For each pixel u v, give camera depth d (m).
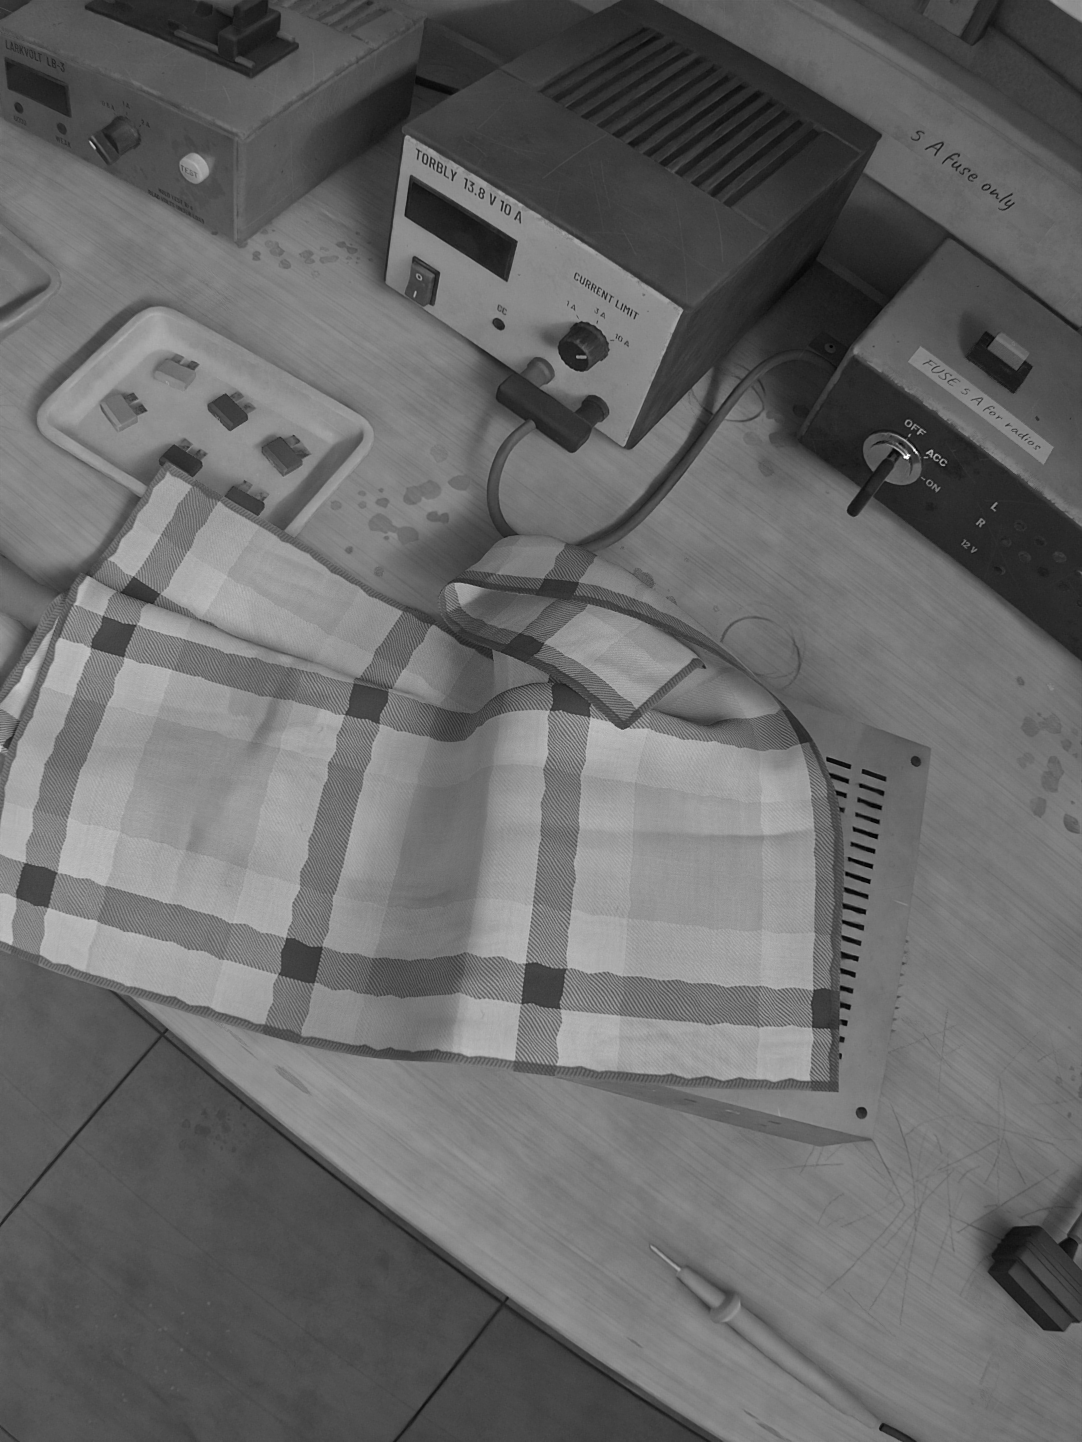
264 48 0.565
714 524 0.611
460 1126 0.473
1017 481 0.555
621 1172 0.478
